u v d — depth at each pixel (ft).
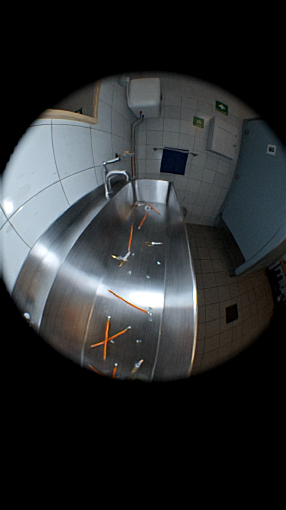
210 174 3.127
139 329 0.530
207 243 4.075
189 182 3.615
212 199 3.937
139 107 0.967
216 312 1.687
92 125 0.578
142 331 0.514
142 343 0.398
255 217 1.814
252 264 1.668
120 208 1.522
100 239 0.998
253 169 1.514
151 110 1.130
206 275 2.859
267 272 1.883
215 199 3.896
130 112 1.206
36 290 0.198
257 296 1.415
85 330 0.376
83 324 0.405
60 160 0.459
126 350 0.306
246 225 2.271
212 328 1.260
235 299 1.816
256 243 1.689
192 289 0.412
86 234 0.764
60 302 0.309
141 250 1.282
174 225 1.155
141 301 0.781
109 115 0.713
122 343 0.372
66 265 0.488
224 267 3.005
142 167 3.434
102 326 0.487
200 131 1.931
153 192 2.245
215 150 2.047
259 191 1.502
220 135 1.549
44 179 0.366
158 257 1.224
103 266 1.020
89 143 0.730
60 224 0.644
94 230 0.889
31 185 0.250
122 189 1.533
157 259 1.200
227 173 2.831
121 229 1.589
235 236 2.873
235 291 2.071
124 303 0.746
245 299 1.624
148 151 2.917
